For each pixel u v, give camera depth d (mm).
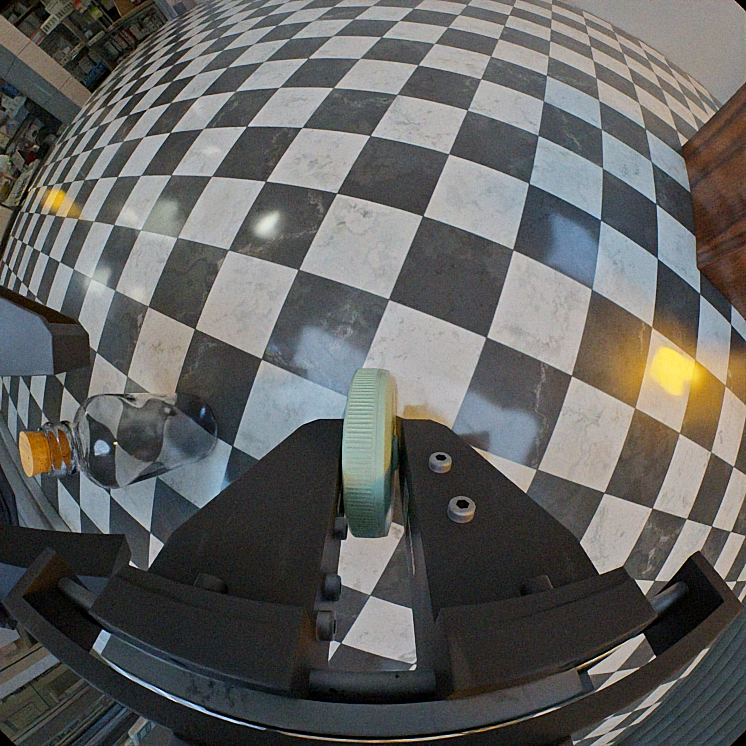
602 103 128
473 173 137
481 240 135
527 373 130
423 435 91
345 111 149
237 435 144
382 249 140
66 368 51
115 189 173
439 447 84
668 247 120
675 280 119
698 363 115
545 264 131
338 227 144
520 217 133
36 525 131
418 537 55
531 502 59
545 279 131
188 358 150
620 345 124
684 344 117
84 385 163
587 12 129
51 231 190
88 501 159
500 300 133
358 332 140
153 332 154
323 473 72
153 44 216
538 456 127
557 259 130
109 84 220
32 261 195
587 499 122
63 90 189
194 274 153
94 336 163
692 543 106
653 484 116
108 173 178
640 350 122
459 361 134
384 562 133
